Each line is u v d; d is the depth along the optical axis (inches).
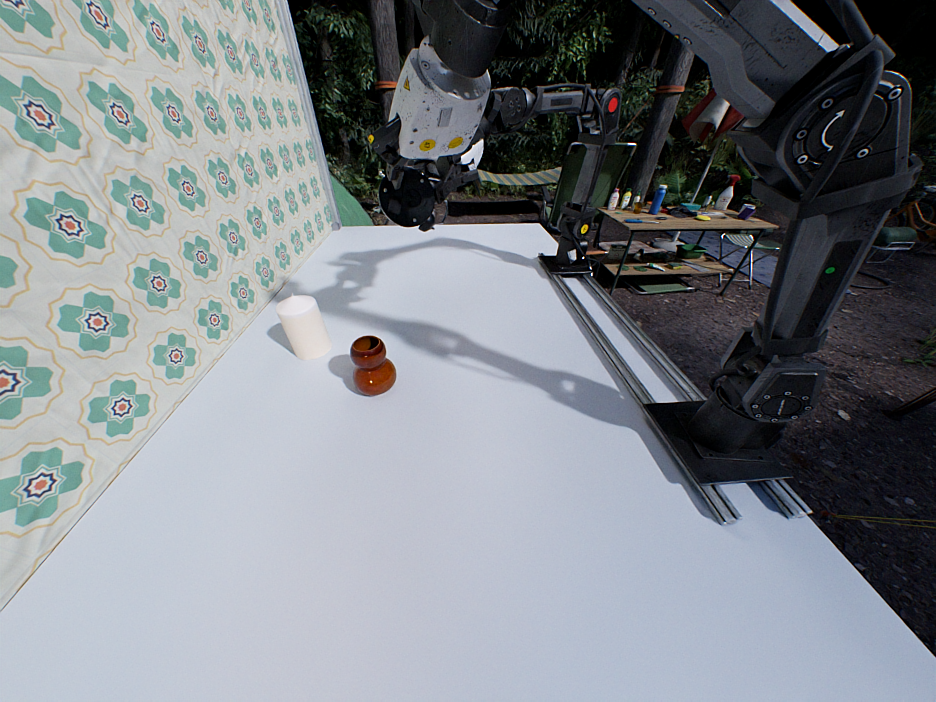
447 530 14.25
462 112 12.42
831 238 9.66
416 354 24.65
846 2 6.53
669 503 15.27
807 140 7.99
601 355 24.66
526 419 19.47
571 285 34.69
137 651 10.90
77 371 14.67
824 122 7.70
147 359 18.22
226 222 25.46
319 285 34.39
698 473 15.51
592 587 12.53
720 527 14.37
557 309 30.42
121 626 11.43
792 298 11.20
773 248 95.42
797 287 10.94
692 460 16.09
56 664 10.58
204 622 11.57
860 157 7.87
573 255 35.42
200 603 12.02
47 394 13.50
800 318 11.32
